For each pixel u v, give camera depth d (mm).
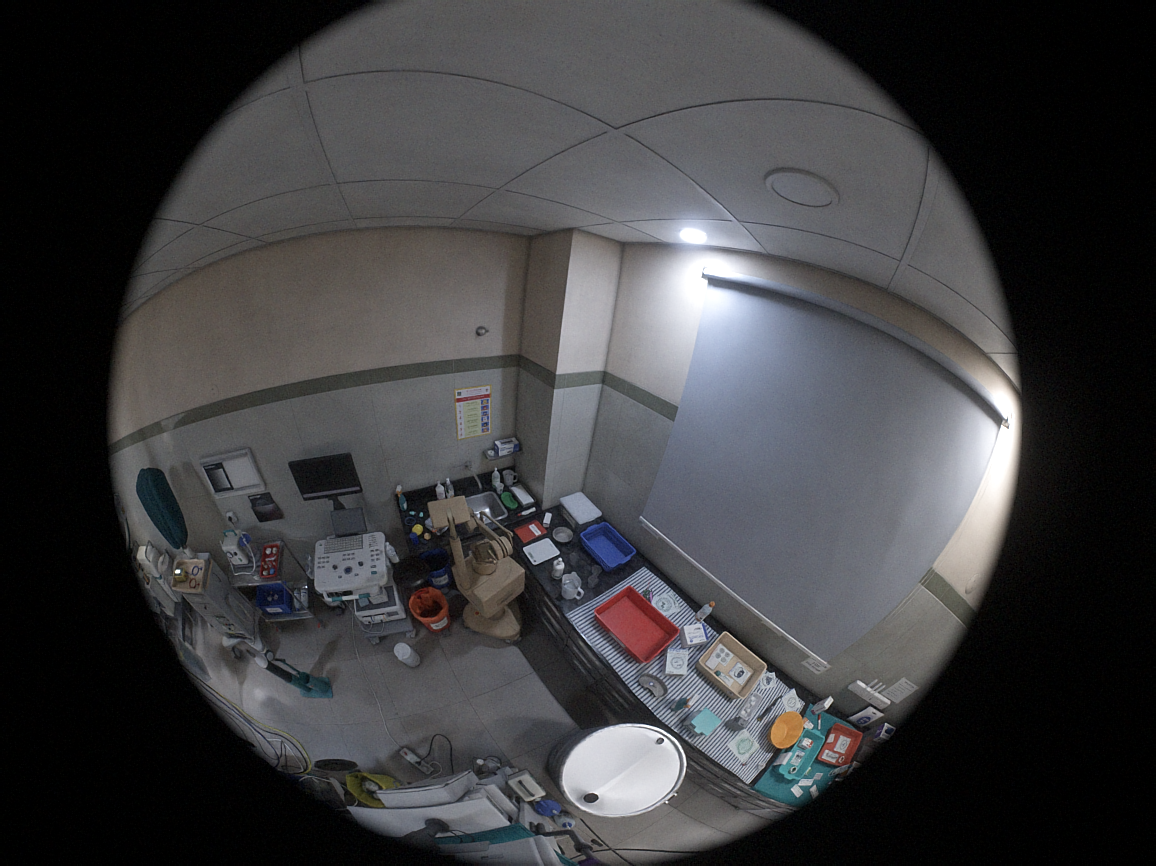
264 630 943
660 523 1671
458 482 2262
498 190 789
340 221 863
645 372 1688
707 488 1362
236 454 978
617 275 1693
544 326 1787
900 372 497
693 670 1059
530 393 2075
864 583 587
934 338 337
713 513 1340
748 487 1158
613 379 1922
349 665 1175
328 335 1266
